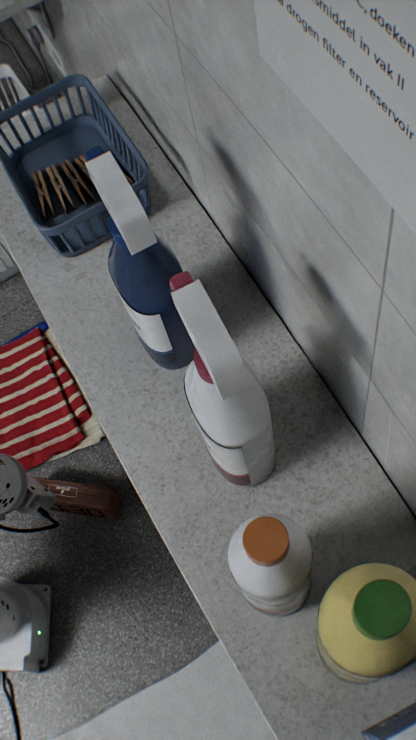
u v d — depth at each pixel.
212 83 0.646
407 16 0.320
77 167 0.981
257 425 0.672
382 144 0.412
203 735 1.121
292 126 0.533
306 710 0.705
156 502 0.803
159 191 0.955
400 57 0.345
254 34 0.503
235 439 0.672
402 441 0.682
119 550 1.255
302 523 0.777
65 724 1.154
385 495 0.777
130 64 0.891
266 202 0.690
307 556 0.610
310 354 0.834
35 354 1.370
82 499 1.219
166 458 0.821
